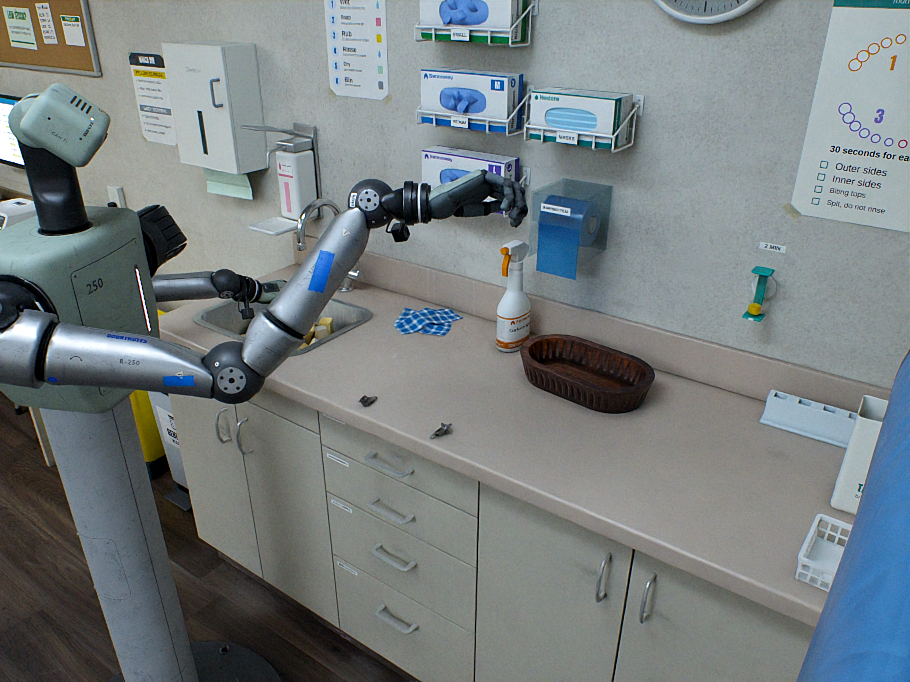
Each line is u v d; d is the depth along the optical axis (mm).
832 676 264
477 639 1573
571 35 1496
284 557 1957
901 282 1303
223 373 1026
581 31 1480
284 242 2300
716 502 1228
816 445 1381
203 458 2021
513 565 1411
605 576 1276
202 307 1962
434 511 1494
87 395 1144
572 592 1341
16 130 1022
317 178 2085
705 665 1216
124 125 2590
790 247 1396
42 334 967
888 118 1220
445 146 1758
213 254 2559
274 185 2226
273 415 1721
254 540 2024
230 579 2235
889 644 253
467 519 1441
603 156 1555
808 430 1409
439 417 1468
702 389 1572
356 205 1033
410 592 1659
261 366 1044
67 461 1270
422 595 1635
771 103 1321
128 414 1309
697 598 1172
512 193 1023
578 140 1456
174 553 2336
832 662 272
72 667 1938
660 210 1525
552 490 1257
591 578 1298
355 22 1809
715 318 1542
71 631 2047
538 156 1648
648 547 1157
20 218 2498
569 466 1320
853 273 1346
